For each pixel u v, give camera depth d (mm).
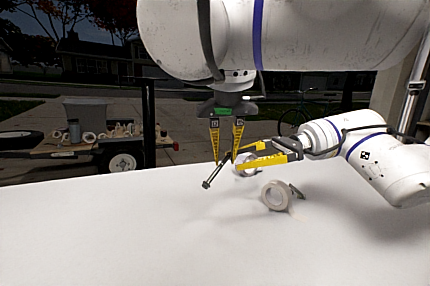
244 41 222
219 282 433
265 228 587
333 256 517
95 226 576
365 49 199
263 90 457
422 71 1782
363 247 554
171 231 560
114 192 735
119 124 3100
